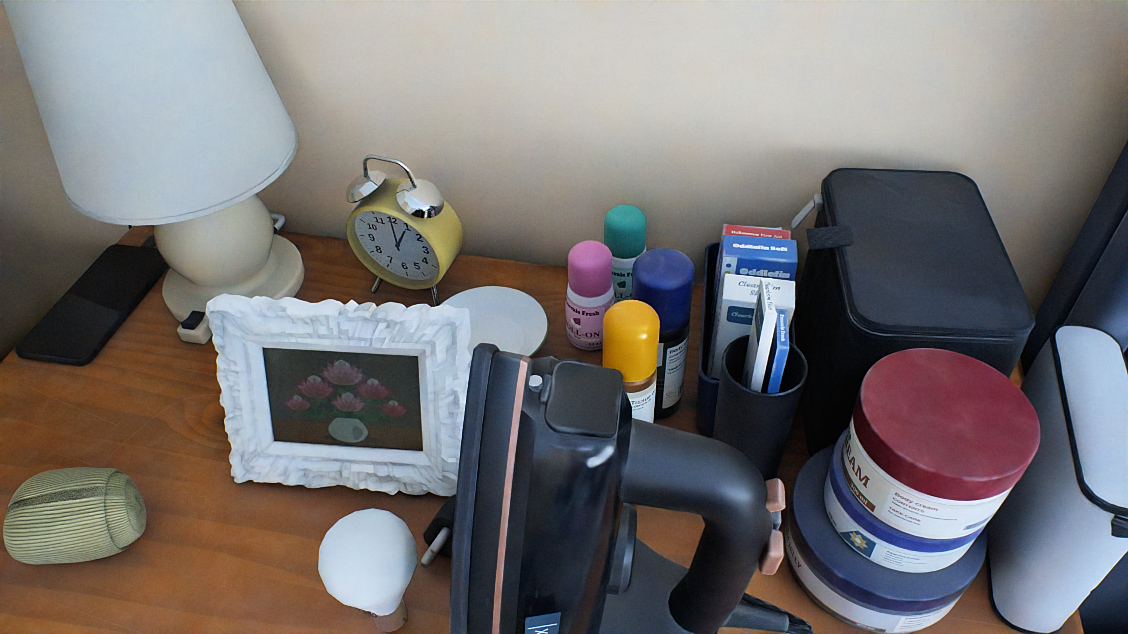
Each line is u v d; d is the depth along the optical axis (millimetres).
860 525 497
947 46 601
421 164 787
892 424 456
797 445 645
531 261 843
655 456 376
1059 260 703
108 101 573
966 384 475
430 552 568
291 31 717
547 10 651
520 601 387
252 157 646
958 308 521
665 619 480
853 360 545
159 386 709
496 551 372
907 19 594
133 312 778
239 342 581
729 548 408
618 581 430
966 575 506
